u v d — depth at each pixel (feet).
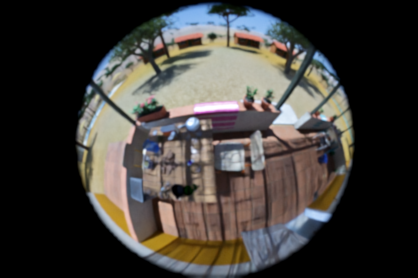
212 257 1.247
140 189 2.397
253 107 3.382
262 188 3.823
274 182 3.864
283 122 5.421
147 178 2.060
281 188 3.639
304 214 2.284
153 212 3.255
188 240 2.444
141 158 3.761
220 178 4.228
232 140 5.016
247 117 3.846
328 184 2.484
